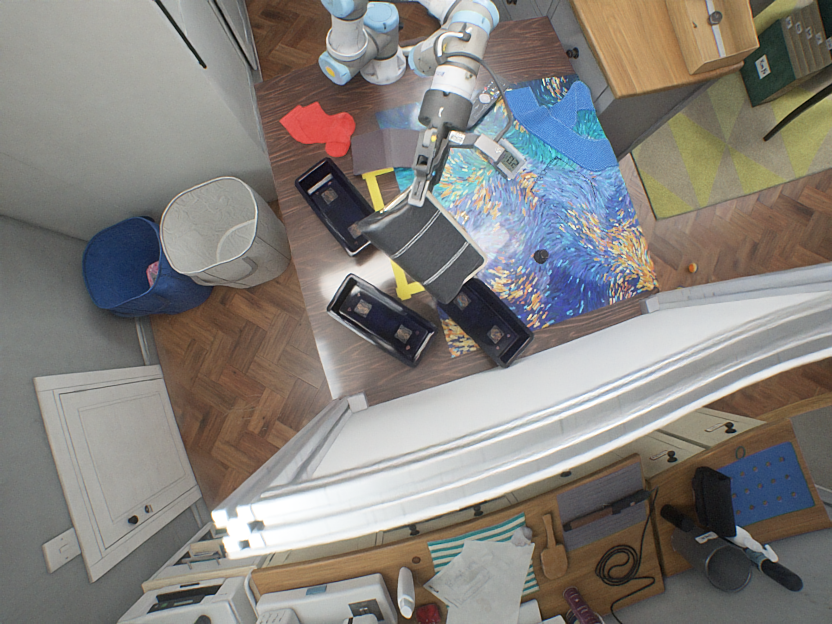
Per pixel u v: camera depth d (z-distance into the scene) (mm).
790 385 1739
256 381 1752
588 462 1113
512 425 313
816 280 496
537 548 975
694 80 904
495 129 945
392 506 286
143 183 1201
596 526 973
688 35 873
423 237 595
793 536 1014
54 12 600
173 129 1001
